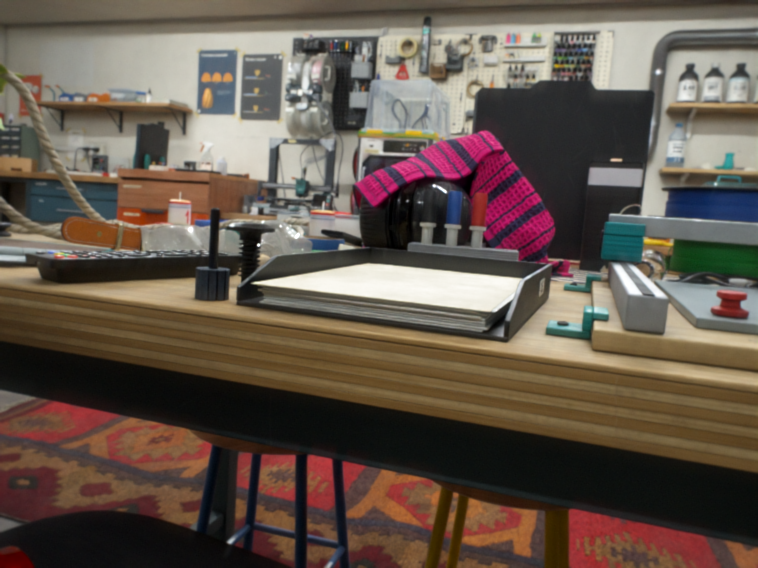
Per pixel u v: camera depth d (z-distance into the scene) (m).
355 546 1.503
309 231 1.112
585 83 0.986
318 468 1.933
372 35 3.766
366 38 3.757
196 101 4.195
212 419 0.439
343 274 0.470
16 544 0.580
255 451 0.937
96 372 0.468
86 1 3.950
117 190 3.699
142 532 0.616
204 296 0.402
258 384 0.361
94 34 4.416
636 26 3.301
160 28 4.238
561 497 0.365
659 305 0.321
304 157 3.976
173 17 4.157
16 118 4.707
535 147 1.015
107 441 2.029
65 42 4.503
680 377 0.288
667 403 0.291
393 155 3.195
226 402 0.434
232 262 0.539
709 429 0.287
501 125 1.026
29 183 3.908
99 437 2.057
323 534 1.548
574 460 0.361
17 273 0.467
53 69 4.557
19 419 2.162
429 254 0.574
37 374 0.487
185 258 0.500
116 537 0.599
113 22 4.345
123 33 4.337
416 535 1.568
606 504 0.357
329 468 1.939
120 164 4.257
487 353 0.316
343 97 3.835
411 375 0.331
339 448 0.409
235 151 4.132
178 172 3.434
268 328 0.356
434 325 0.352
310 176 3.974
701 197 0.906
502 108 1.023
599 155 0.990
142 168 3.615
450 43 3.582
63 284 0.429
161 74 4.266
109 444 2.006
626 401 0.297
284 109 3.993
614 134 0.981
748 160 3.187
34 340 0.413
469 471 0.382
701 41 3.137
